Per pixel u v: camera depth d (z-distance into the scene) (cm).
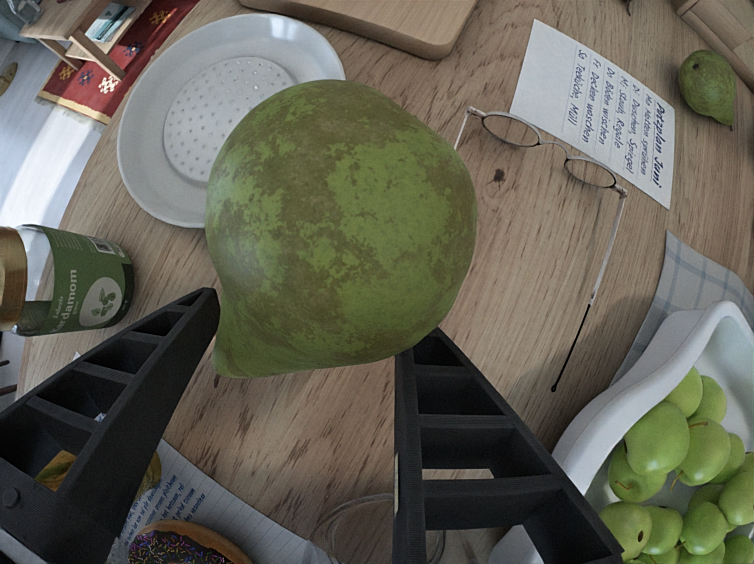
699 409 14.1
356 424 18.4
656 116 19.1
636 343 18.5
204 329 9.3
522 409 18.5
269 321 5.7
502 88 19.0
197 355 8.9
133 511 17.9
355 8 17.2
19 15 57.6
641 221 18.9
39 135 108.2
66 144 108.3
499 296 18.7
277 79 17.4
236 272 5.3
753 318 18.8
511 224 18.8
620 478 14.8
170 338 7.6
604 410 13.1
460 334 18.6
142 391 6.2
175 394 7.7
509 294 18.7
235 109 17.2
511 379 18.6
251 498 18.2
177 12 109.9
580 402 18.6
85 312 13.7
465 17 17.4
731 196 19.2
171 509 18.0
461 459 6.7
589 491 17.3
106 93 108.6
